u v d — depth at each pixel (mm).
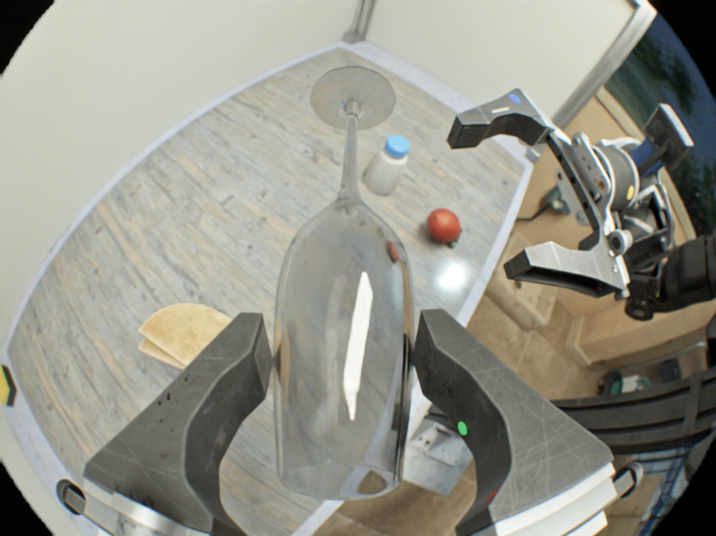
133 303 358
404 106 632
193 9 290
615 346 988
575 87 466
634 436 127
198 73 437
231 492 293
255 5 390
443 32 591
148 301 365
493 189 588
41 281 309
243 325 94
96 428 264
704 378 66
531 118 157
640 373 1117
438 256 491
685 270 149
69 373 280
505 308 1267
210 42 394
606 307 1140
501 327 1267
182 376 71
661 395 123
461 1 474
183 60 378
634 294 232
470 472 984
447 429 531
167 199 429
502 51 535
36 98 137
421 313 103
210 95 516
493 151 645
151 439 50
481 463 66
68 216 352
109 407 288
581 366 1264
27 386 223
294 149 515
